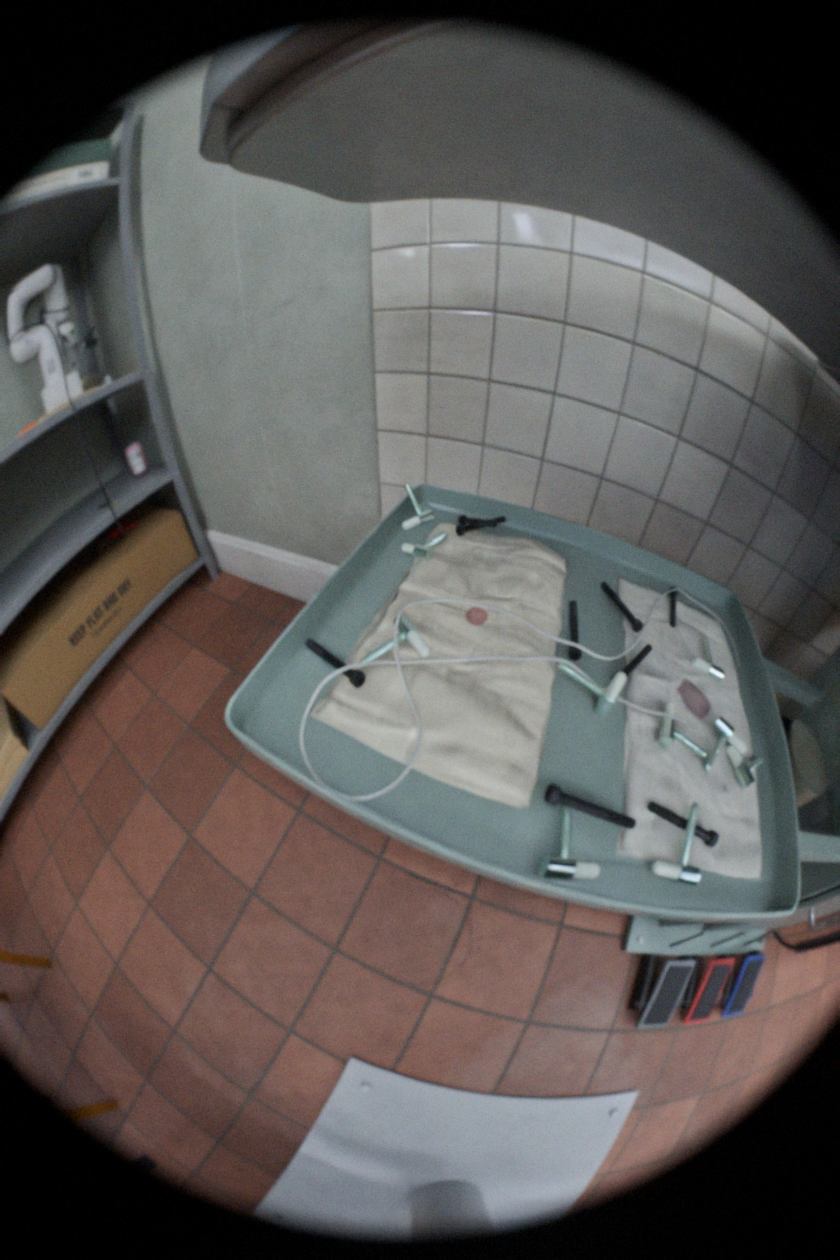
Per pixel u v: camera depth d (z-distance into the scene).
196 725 0.764
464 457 0.552
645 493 0.432
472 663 0.269
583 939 0.432
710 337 0.219
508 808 0.199
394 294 0.389
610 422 0.393
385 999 0.387
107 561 0.770
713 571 0.433
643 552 0.358
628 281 0.236
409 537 0.411
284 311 0.465
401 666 0.273
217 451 0.804
